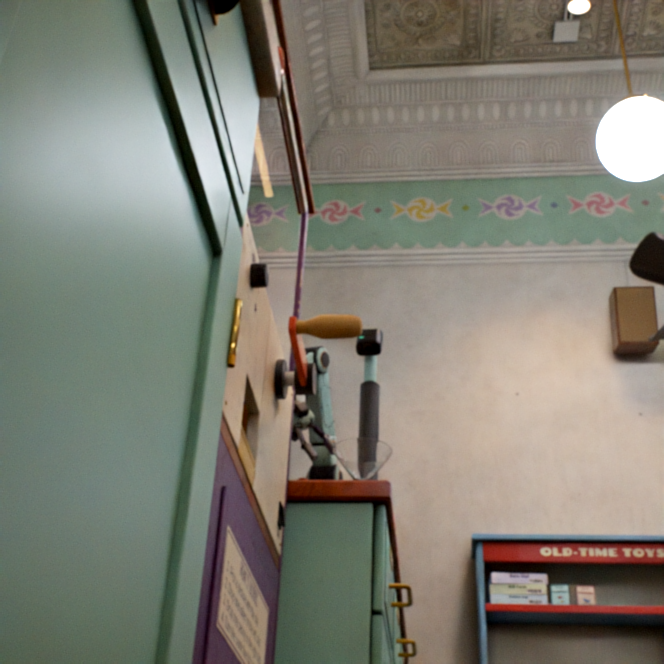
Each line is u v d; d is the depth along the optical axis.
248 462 1.200
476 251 4.506
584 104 4.745
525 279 4.424
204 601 0.957
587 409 4.030
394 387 4.183
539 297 4.362
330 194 4.829
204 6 0.624
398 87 4.765
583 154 4.756
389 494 1.557
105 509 0.448
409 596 1.639
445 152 4.845
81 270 0.422
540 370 4.155
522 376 4.148
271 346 1.377
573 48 4.543
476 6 4.373
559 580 3.618
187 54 0.585
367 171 4.858
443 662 3.529
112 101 0.466
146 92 0.522
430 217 4.682
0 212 0.343
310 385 1.399
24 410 0.361
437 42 4.554
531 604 3.399
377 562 1.520
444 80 4.712
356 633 1.450
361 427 2.416
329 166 4.891
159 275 0.542
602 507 3.790
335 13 4.405
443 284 4.456
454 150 4.842
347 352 4.306
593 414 4.015
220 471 1.037
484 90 4.746
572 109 4.761
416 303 4.413
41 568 0.374
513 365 4.182
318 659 1.435
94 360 0.436
